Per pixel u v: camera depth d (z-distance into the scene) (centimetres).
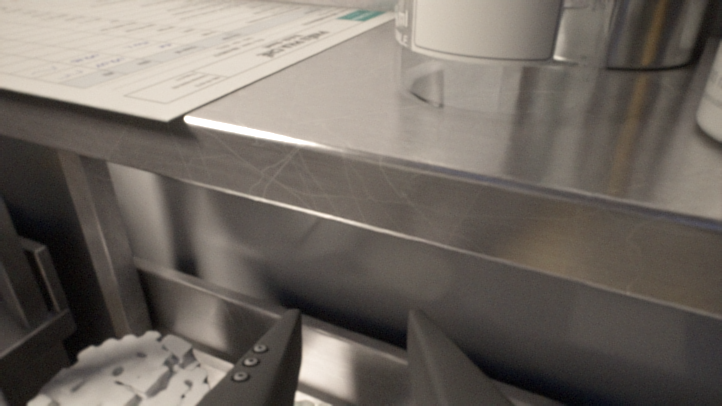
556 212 11.9
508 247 12.9
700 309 11.5
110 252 53.6
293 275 54.4
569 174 12.4
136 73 19.7
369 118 15.7
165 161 17.1
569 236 12.1
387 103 16.9
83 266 73.0
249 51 22.7
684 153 13.4
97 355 50.7
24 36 25.4
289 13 30.9
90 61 21.3
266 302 53.2
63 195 66.7
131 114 16.8
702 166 12.7
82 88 18.1
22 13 30.9
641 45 19.6
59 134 19.0
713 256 10.8
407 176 13.2
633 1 18.8
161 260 63.8
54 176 65.6
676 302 11.7
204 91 17.8
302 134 14.6
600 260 12.0
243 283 58.7
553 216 12.0
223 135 15.4
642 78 19.3
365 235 47.5
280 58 21.7
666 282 11.5
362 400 51.5
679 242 11.0
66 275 76.5
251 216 53.0
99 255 54.0
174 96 17.3
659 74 19.7
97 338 81.6
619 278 12.0
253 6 33.1
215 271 60.0
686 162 12.9
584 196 11.6
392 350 47.4
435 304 47.6
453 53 14.6
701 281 11.2
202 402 8.8
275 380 9.7
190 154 16.4
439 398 9.1
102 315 77.3
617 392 43.3
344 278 51.2
